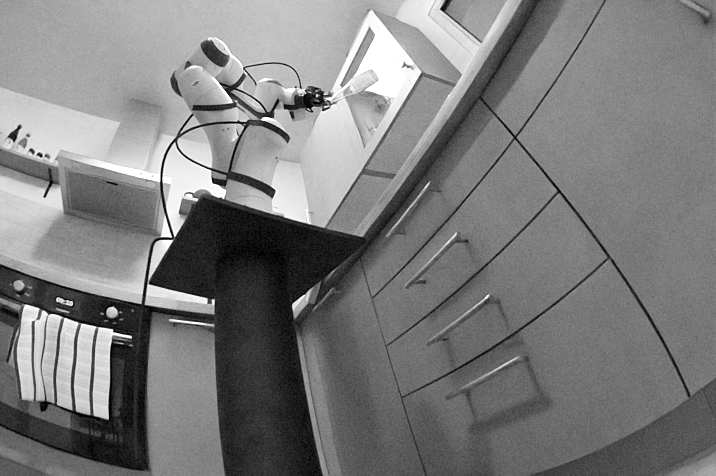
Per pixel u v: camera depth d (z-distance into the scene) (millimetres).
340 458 706
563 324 410
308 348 1100
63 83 2174
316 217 1948
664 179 349
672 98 365
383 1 2351
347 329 931
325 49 2459
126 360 790
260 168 834
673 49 374
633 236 366
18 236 1351
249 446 323
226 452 323
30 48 1981
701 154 304
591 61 510
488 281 576
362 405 740
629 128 422
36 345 604
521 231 556
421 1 2165
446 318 631
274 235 606
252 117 1347
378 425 656
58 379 577
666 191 341
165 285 649
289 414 381
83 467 403
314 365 1026
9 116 1914
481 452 396
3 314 658
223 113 914
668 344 241
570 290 427
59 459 377
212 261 622
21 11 1838
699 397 153
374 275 904
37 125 2004
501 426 400
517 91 651
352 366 845
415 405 594
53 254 1402
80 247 1526
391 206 896
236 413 369
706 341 186
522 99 635
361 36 2035
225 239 590
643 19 428
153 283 639
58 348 657
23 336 587
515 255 545
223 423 364
